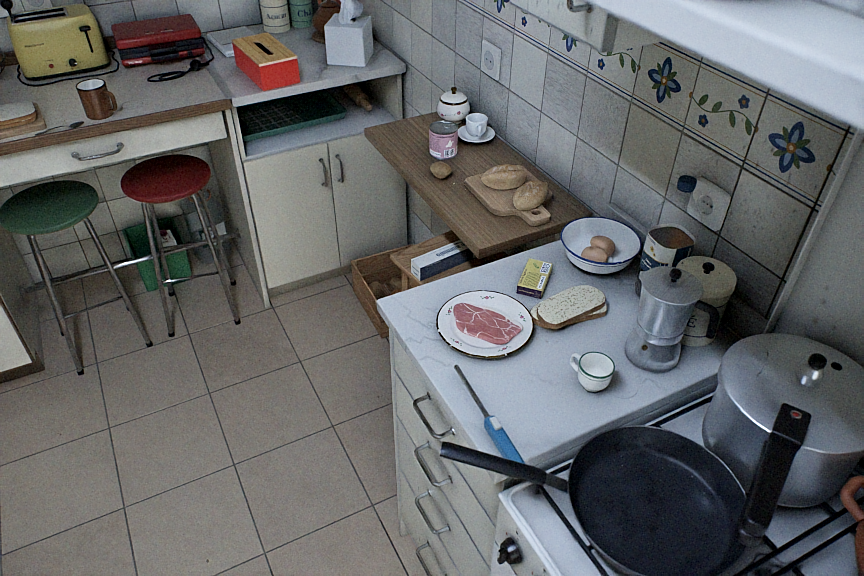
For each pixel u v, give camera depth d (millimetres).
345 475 2110
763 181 1171
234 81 2213
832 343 1103
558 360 1252
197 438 2218
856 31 401
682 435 1065
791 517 1053
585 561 998
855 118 365
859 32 400
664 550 962
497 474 1067
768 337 1073
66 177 2629
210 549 1922
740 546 936
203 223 2355
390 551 1917
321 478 2101
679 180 1218
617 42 949
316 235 2598
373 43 2473
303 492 2063
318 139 2389
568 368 1237
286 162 2356
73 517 1998
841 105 370
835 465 945
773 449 904
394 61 2343
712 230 1311
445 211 1631
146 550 1919
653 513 1007
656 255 1294
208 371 2445
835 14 424
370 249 2766
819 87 378
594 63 1473
